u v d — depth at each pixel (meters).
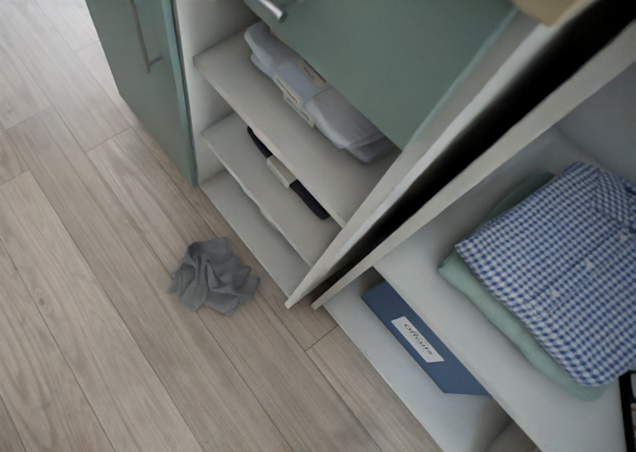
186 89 0.707
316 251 0.735
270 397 0.924
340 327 0.987
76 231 1.090
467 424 0.820
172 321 0.993
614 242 0.526
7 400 0.923
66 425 0.902
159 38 0.624
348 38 0.292
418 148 0.318
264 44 0.589
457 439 0.809
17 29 1.391
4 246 1.073
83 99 1.269
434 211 0.423
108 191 1.138
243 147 0.825
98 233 1.087
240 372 0.946
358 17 0.273
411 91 0.271
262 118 0.594
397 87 0.279
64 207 1.118
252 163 0.810
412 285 0.586
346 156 0.568
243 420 0.905
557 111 0.266
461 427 0.818
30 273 1.043
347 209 0.535
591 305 0.494
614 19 0.394
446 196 0.396
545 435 0.508
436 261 0.600
